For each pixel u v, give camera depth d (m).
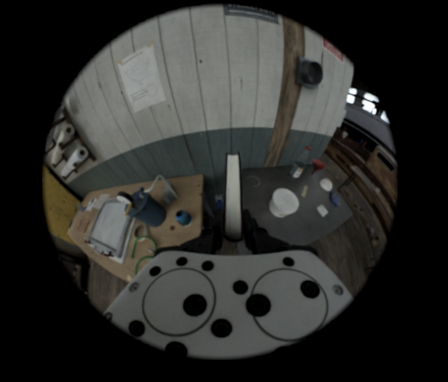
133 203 0.319
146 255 0.324
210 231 0.077
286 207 0.366
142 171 0.629
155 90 0.272
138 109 0.314
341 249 0.614
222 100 0.357
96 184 0.649
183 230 0.422
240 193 0.118
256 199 0.513
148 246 0.357
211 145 0.543
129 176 0.647
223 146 0.555
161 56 0.161
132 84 0.213
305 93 0.287
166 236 0.399
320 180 0.550
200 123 0.436
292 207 0.361
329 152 2.226
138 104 0.296
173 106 0.350
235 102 0.367
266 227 0.399
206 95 0.334
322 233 0.310
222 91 0.325
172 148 0.527
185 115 0.394
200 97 0.338
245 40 0.139
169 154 0.556
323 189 0.490
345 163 1.602
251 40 0.136
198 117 0.411
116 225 0.406
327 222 0.338
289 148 0.579
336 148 1.859
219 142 0.533
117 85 0.182
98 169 0.513
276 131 0.485
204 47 0.166
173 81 0.263
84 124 0.216
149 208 0.357
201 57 0.200
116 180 0.658
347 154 1.471
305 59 0.136
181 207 0.515
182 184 0.642
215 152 0.584
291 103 0.347
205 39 0.136
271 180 0.600
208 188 0.866
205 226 1.080
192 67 0.230
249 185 0.587
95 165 0.473
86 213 0.461
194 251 0.051
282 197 0.404
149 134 0.432
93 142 0.334
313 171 0.578
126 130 0.374
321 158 2.181
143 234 0.378
